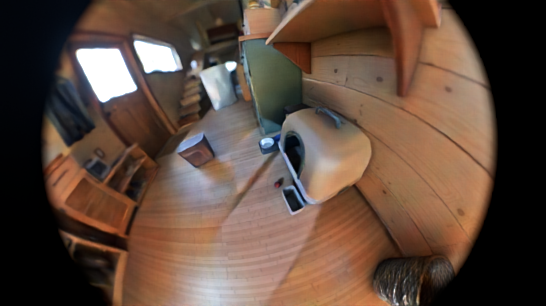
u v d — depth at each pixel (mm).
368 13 85
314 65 553
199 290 162
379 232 257
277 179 646
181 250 309
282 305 136
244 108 1848
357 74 310
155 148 1159
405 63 85
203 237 388
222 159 870
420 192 132
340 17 145
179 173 798
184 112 1897
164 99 1389
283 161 755
